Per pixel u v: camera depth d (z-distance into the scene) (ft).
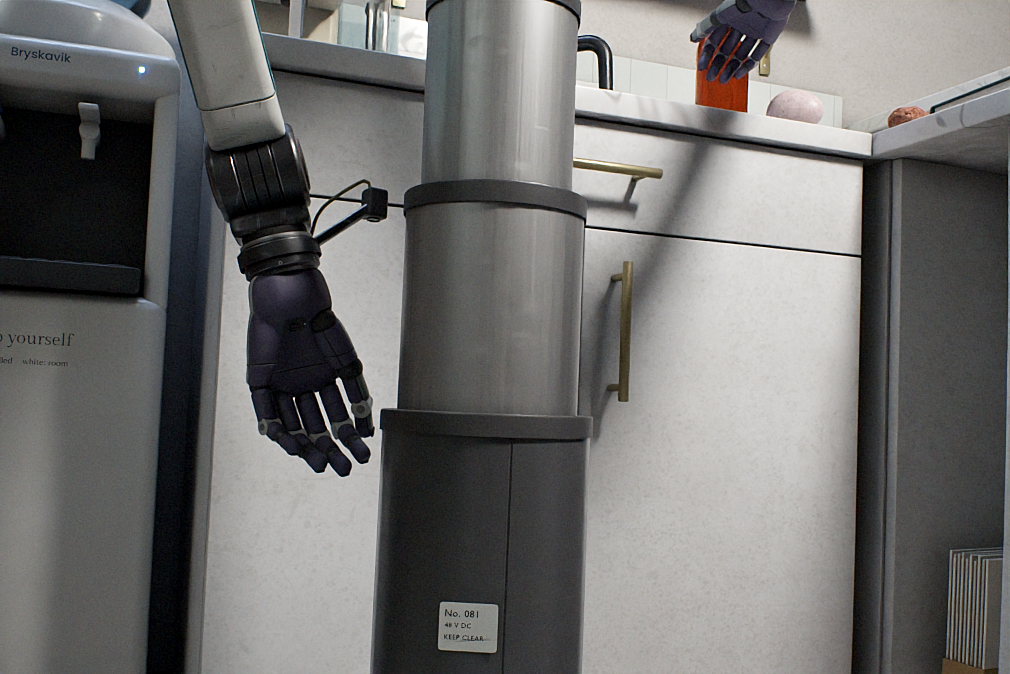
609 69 4.915
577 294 2.394
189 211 4.892
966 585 3.862
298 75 3.346
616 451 3.710
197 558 3.517
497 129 2.304
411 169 3.472
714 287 3.893
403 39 5.286
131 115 3.983
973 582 3.831
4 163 3.908
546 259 2.292
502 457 2.194
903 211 4.116
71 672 3.566
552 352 2.297
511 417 2.195
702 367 3.858
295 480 3.284
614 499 3.698
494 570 2.178
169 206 3.777
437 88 2.385
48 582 3.554
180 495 4.820
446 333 2.264
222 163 2.481
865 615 4.142
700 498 3.830
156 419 3.728
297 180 2.523
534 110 2.327
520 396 2.247
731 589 3.861
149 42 3.977
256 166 2.493
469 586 2.174
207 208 4.237
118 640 3.629
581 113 3.693
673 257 3.833
